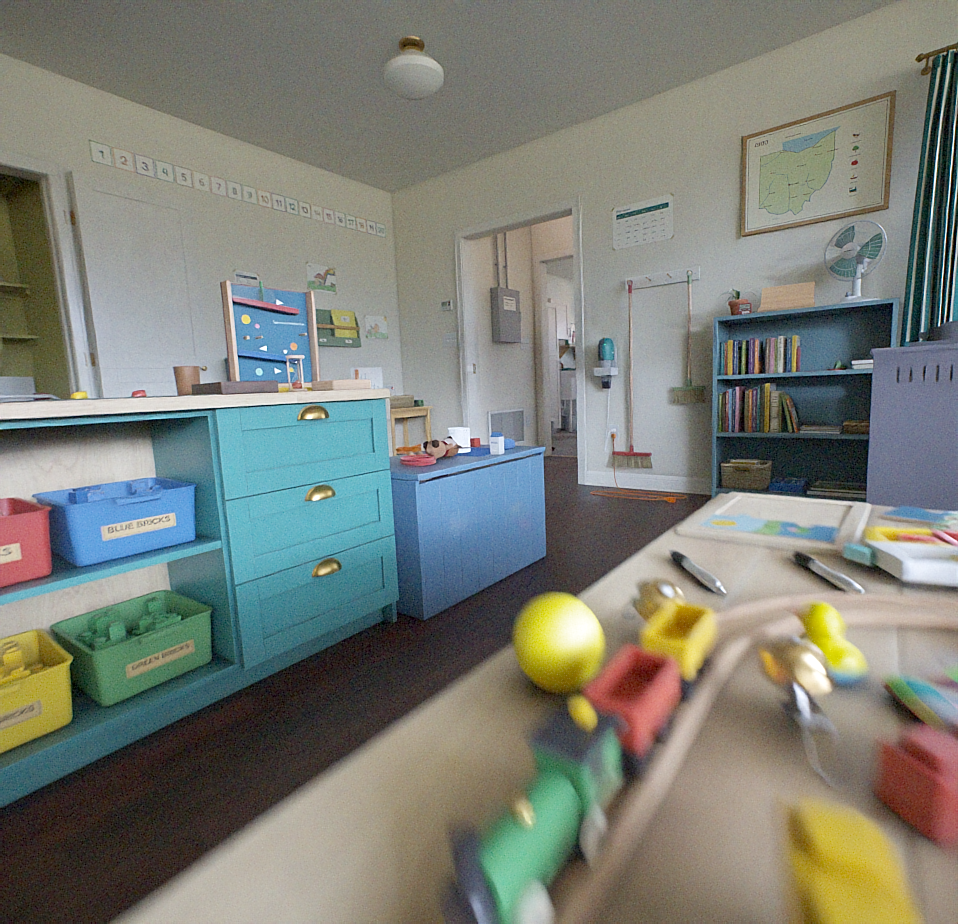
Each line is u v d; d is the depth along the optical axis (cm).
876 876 16.1
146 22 257.9
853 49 280.0
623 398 381.3
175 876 85.9
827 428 287.9
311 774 107.5
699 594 54.0
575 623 36.4
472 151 411.4
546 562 231.8
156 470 149.0
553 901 21.9
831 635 37.6
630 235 362.9
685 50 296.5
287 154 402.2
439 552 182.9
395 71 271.9
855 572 57.9
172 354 339.2
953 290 251.6
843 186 288.0
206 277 363.1
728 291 330.5
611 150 363.4
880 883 16.1
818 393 306.4
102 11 250.1
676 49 295.3
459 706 36.8
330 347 446.4
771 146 305.5
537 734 24.3
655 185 348.8
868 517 79.4
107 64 288.3
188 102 326.8
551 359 812.9
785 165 302.6
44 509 106.4
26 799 104.5
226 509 128.9
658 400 366.2
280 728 123.0
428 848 25.4
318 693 137.0
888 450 197.2
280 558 141.0
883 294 284.7
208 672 130.6
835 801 27.1
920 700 32.9
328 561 152.3
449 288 464.6
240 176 378.7
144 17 254.6
